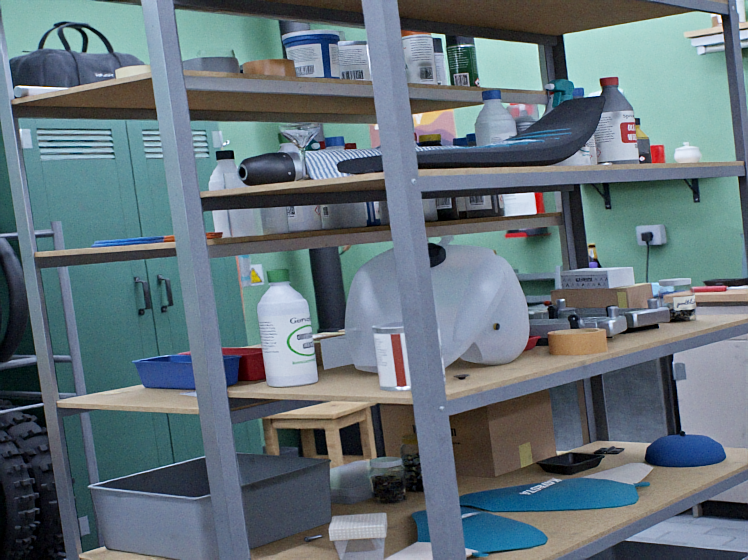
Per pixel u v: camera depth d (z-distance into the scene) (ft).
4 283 12.730
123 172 13.180
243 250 7.232
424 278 6.033
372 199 7.991
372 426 15.225
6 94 7.709
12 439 11.461
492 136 8.640
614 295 9.084
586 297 9.209
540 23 9.044
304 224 8.024
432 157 6.493
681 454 8.786
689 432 13.047
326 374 7.377
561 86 8.523
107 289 12.958
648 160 9.036
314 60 8.073
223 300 14.175
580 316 8.640
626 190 15.209
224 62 7.443
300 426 14.638
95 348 12.811
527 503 7.904
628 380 13.336
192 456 13.727
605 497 7.921
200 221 6.831
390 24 5.923
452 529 6.113
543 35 9.607
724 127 14.349
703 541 12.269
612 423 13.527
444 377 6.503
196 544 7.551
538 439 9.857
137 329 13.230
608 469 8.902
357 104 9.403
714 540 12.275
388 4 5.918
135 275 13.241
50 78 12.888
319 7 7.696
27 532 11.382
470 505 7.987
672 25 14.556
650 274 15.173
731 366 12.662
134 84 7.189
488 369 7.031
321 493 8.293
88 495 12.664
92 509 12.694
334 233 7.840
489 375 6.766
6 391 12.664
